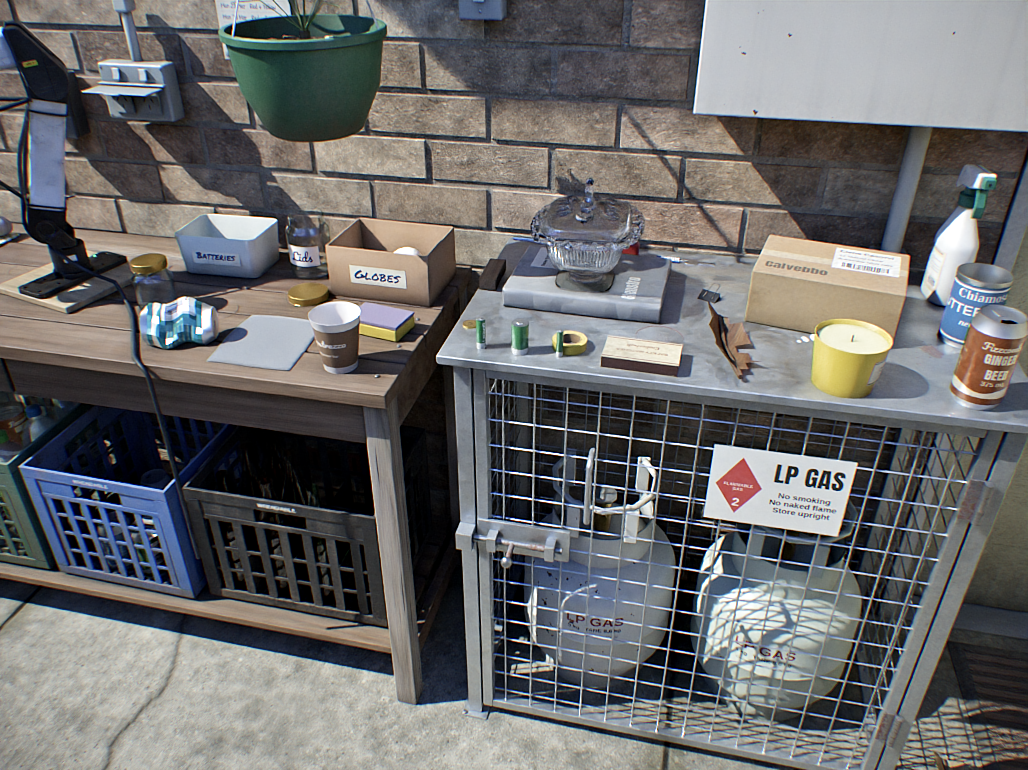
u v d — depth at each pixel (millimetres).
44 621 1890
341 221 1694
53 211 1503
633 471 1849
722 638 1577
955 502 1294
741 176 1462
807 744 1618
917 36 1148
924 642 1325
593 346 1247
